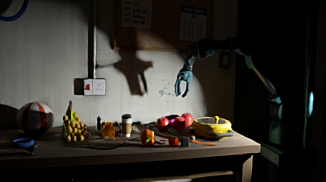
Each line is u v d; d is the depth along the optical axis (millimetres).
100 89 2132
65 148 1658
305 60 2922
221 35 2402
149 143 1736
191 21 2310
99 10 2121
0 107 1984
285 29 2838
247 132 2807
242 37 1986
